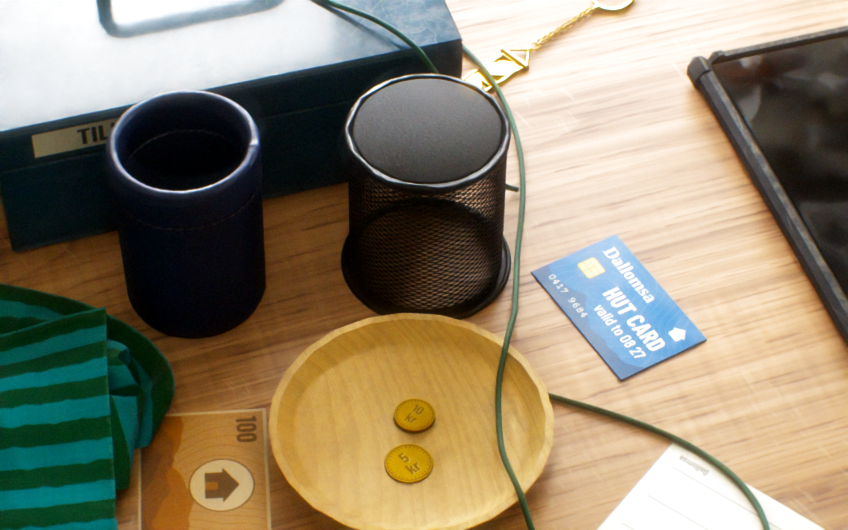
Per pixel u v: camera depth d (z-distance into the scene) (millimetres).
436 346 1156
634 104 1287
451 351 1154
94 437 1102
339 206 1231
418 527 1080
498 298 1188
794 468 1116
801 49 1296
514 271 1197
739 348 1167
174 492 1101
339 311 1181
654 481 1110
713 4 1345
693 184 1245
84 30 1191
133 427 1110
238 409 1138
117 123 1119
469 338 1153
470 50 1315
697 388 1150
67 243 1211
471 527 1091
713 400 1144
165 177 1170
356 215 1152
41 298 1182
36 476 1092
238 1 1207
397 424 1124
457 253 1147
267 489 1104
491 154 1121
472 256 1208
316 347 1144
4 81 1165
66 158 1167
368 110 1141
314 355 1142
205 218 1100
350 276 1196
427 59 1181
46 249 1208
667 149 1263
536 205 1233
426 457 1111
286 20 1197
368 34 1190
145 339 1159
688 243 1216
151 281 1139
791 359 1163
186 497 1099
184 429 1128
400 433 1123
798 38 1300
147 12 1201
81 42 1185
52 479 1091
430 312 1176
